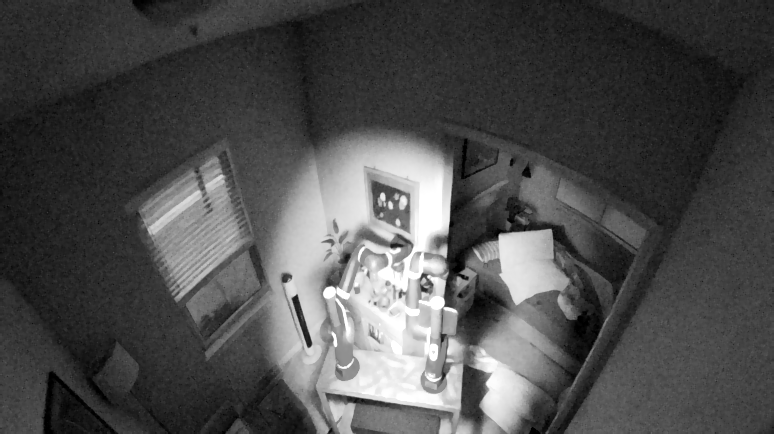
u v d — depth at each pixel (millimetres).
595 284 3481
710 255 517
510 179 4029
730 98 493
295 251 2579
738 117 444
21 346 556
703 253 570
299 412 2399
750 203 341
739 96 450
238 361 2544
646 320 1025
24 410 495
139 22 346
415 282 1656
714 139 616
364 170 1945
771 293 246
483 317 3655
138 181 1036
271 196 2043
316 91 1680
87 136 654
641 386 797
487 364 3225
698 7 279
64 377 841
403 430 2551
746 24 225
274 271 2473
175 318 1740
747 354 286
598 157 1015
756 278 292
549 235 3367
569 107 954
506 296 3296
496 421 2861
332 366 2137
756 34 228
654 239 1038
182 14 302
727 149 503
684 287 667
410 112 1447
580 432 1546
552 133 1084
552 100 979
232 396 2642
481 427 2912
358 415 2593
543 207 4472
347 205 2355
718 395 345
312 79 1614
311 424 2585
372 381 2090
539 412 2676
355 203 2277
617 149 934
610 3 509
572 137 1036
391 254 1858
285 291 2484
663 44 546
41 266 684
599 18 627
